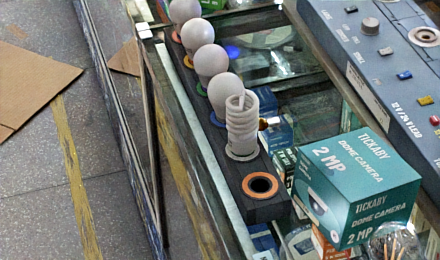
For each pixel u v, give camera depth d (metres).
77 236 2.401
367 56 1.336
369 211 1.070
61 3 3.407
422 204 1.155
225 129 1.261
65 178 2.592
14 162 2.657
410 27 1.401
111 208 2.485
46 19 3.315
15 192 2.550
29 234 2.412
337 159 1.103
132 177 2.326
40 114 2.844
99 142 2.721
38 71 3.027
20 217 2.466
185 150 1.293
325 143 1.130
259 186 1.186
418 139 1.176
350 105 1.344
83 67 3.052
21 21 3.308
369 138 1.147
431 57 1.332
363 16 1.428
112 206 2.491
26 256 2.347
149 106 1.635
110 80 2.437
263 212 1.142
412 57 1.330
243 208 1.146
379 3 1.462
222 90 1.220
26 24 3.290
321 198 1.096
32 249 2.367
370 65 1.317
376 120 1.286
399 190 1.077
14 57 3.103
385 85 1.275
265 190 1.189
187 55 1.414
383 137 1.264
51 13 3.349
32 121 2.816
